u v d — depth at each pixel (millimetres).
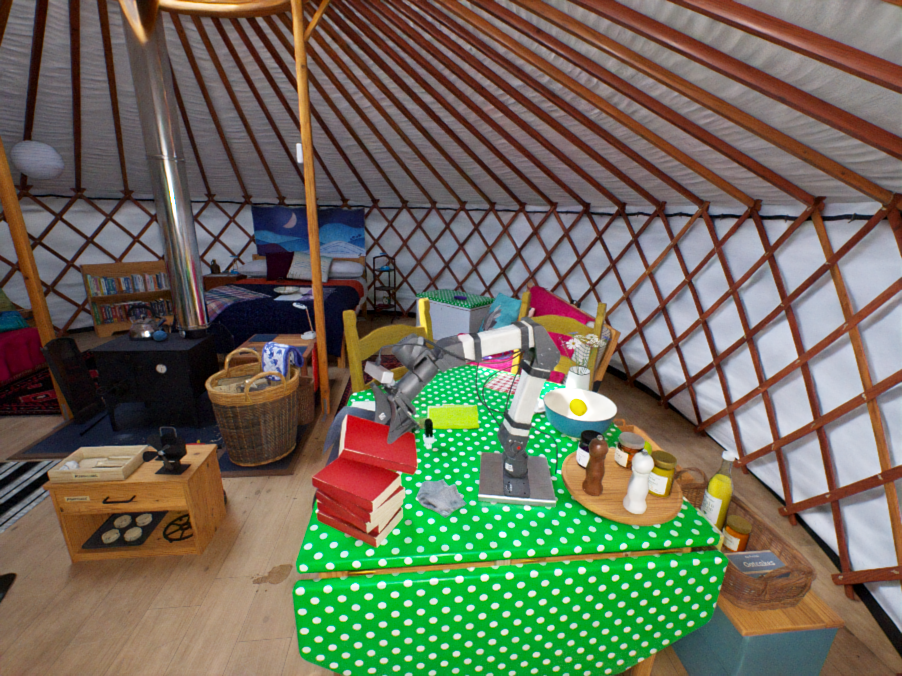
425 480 1132
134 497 1627
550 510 1033
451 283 5381
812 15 949
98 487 1597
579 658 988
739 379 2561
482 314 4586
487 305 4618
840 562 1712
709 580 958
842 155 1522
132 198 4661
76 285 4525
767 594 1062
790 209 2206
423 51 2620
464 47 2367
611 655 998
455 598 886
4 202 2374
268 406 2250
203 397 3168
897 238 1582
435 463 1210
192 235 2611
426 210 5253
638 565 919
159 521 1851
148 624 1462
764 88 1301
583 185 3525
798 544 1919
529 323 1033
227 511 2012
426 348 925
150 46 2251
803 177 1877
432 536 938
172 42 2958
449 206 5107
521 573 889
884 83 982
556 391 1488
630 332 3640
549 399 1464
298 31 2286
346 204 5406
